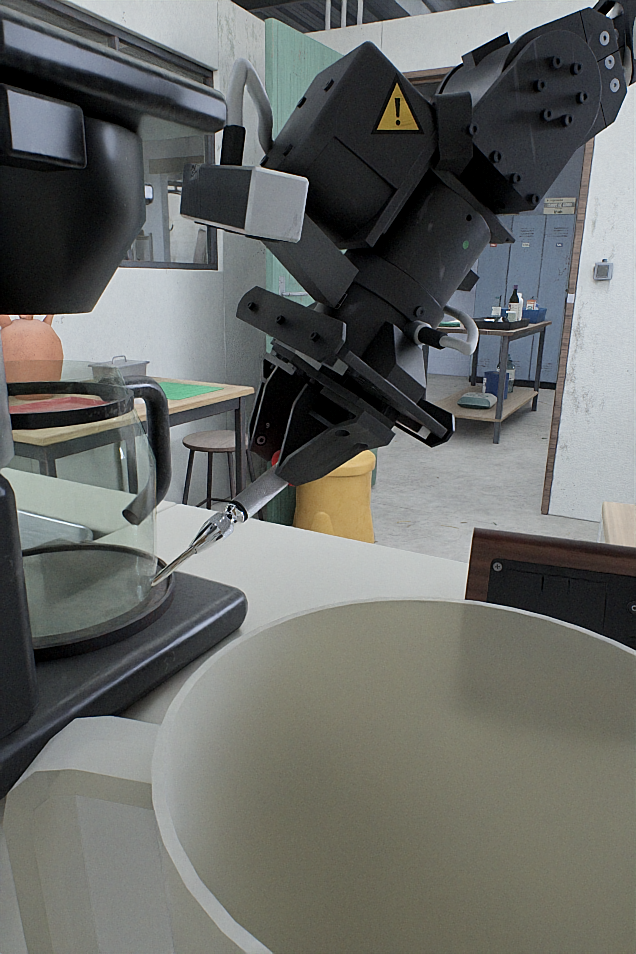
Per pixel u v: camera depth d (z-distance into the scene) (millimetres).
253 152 3297
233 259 3282
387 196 313
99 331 2587
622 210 2919
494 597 379
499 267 7244
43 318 2349
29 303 338
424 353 4930
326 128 291
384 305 332
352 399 317
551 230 6920
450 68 3082
